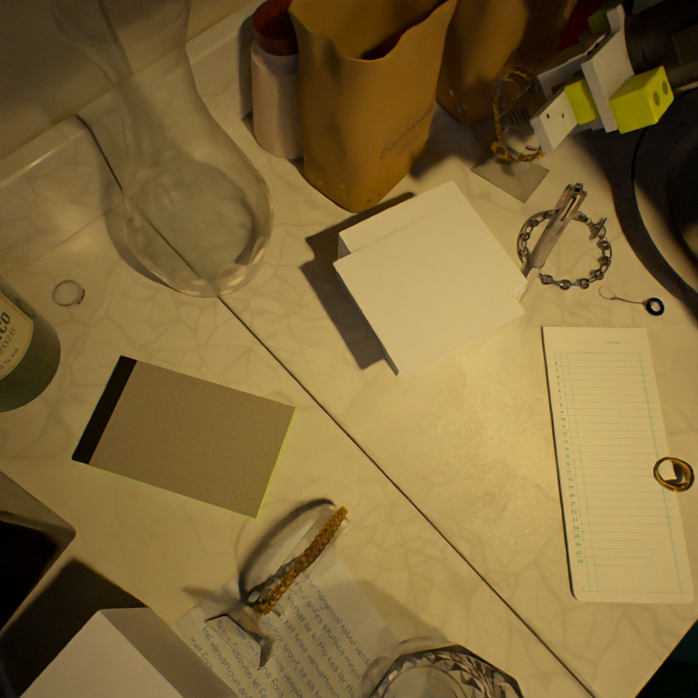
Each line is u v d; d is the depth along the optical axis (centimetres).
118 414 42.0
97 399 43.0
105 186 46.3
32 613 38.0
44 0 36.7
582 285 45.8
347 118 39.4
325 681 36.7
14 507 33.4
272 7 41.6
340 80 37.1
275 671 36.9
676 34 32.7
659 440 41.9
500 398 43.2
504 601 38.9
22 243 44.6
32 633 37.6
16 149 42.5
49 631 37.6
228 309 45.7
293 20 36.5
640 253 47.5
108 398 42.4
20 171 40.3
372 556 39.3
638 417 42.4
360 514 40.3
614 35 34.8
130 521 40.0
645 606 38.4
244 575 38.8
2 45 36.9
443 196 42.5
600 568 38.8
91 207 46.8
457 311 39.3
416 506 40.8
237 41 45.4
